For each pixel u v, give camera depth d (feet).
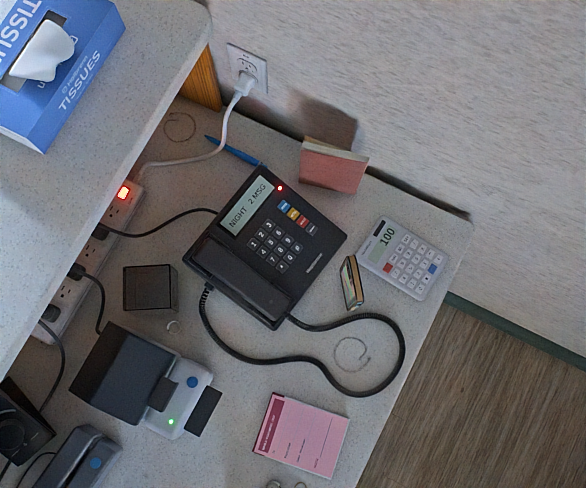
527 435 5.712
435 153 3.169
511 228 3.604
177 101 3.814
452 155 3.098
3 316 2.506
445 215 3.661
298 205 3.483
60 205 2.610
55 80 2.523
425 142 3.108
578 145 2.484
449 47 2.293
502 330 5.912
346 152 3.126
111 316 3.520
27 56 2.526
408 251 3.550
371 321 3.521
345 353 3.480
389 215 3.659
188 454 3.357
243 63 3.213
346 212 3.662
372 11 2.314
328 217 3.655
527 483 5.619
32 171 2.643
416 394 5.788
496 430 5.720
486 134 2.749
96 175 2.641
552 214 3.176
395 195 3.687
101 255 3.487
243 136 3.765
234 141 3.758
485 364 5.852
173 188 3.690
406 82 2.665
